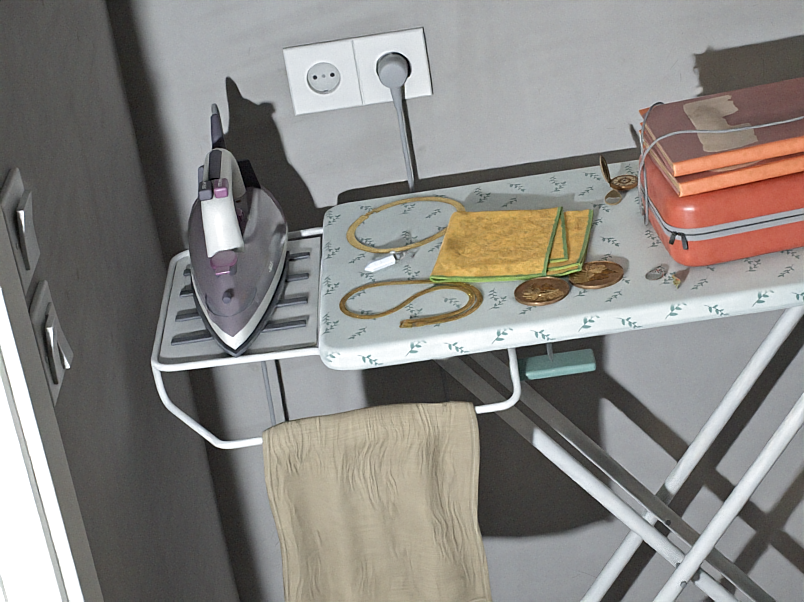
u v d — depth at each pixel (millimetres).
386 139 2375
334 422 1992
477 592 2092
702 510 2619
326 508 2033
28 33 1856
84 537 1738
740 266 2044
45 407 1662
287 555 2048
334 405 2536
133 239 2253
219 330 2072
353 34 2315
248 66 2330
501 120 2367
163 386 2100
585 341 2503
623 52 2333
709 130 2062
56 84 1950
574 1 2303
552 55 2332
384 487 2027
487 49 2327
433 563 2055
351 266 2183
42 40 1914
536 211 2217
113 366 2037
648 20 2316
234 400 2530
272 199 2263
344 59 2319
